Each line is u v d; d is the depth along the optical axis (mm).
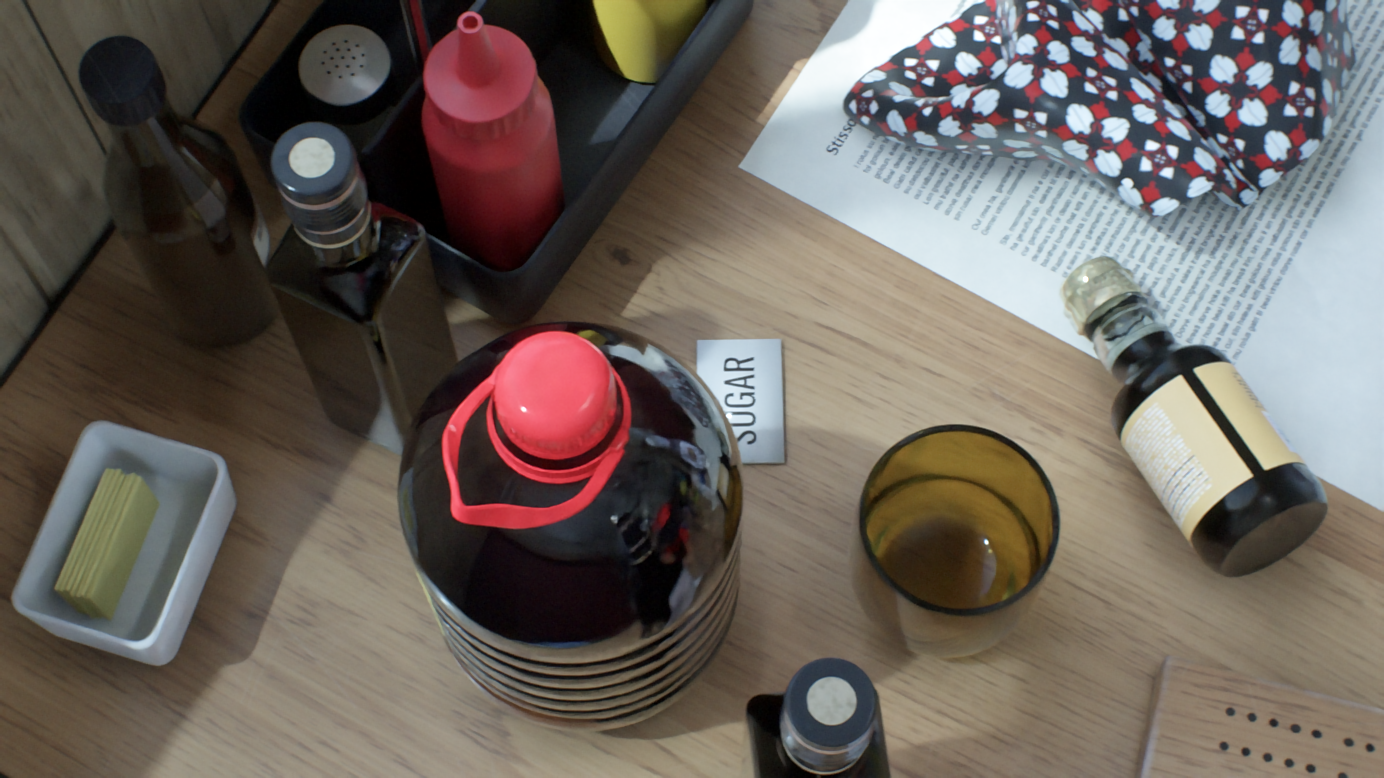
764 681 925
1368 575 941
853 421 967
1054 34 952
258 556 946
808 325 983
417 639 933
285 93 976
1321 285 988
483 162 882
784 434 965
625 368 752
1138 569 942
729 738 917
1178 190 937
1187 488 900
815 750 698
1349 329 981
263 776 912
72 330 984
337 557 946
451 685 925
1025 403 969
